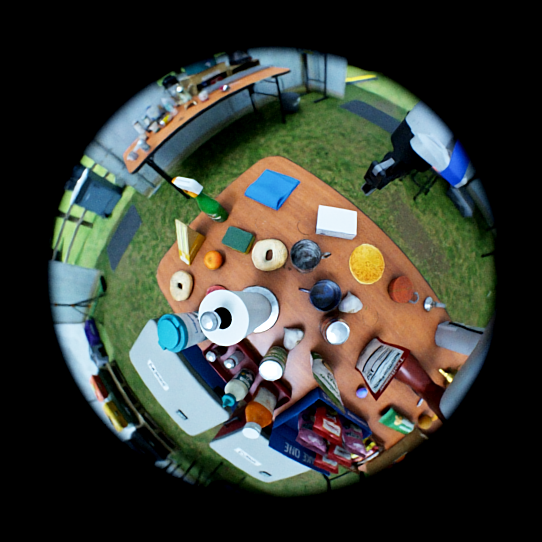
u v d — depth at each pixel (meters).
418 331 0.409
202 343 0.519
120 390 1.230
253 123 1.570
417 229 1.123
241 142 1.539
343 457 0.252
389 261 0.461
